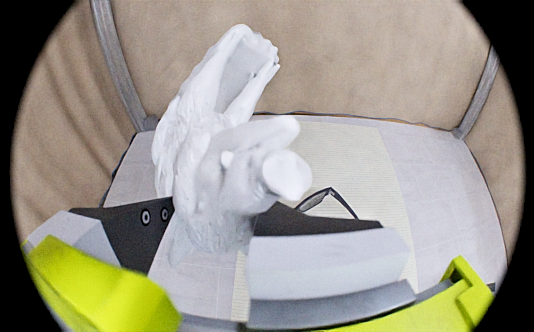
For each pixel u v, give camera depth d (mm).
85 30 207
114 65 345
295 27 365
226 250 86
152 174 445
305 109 558
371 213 368
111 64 345
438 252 291
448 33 256
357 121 543
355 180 418
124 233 60
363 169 436
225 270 314
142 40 348
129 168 460
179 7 299
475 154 448
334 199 392
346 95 506
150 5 275
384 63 401
